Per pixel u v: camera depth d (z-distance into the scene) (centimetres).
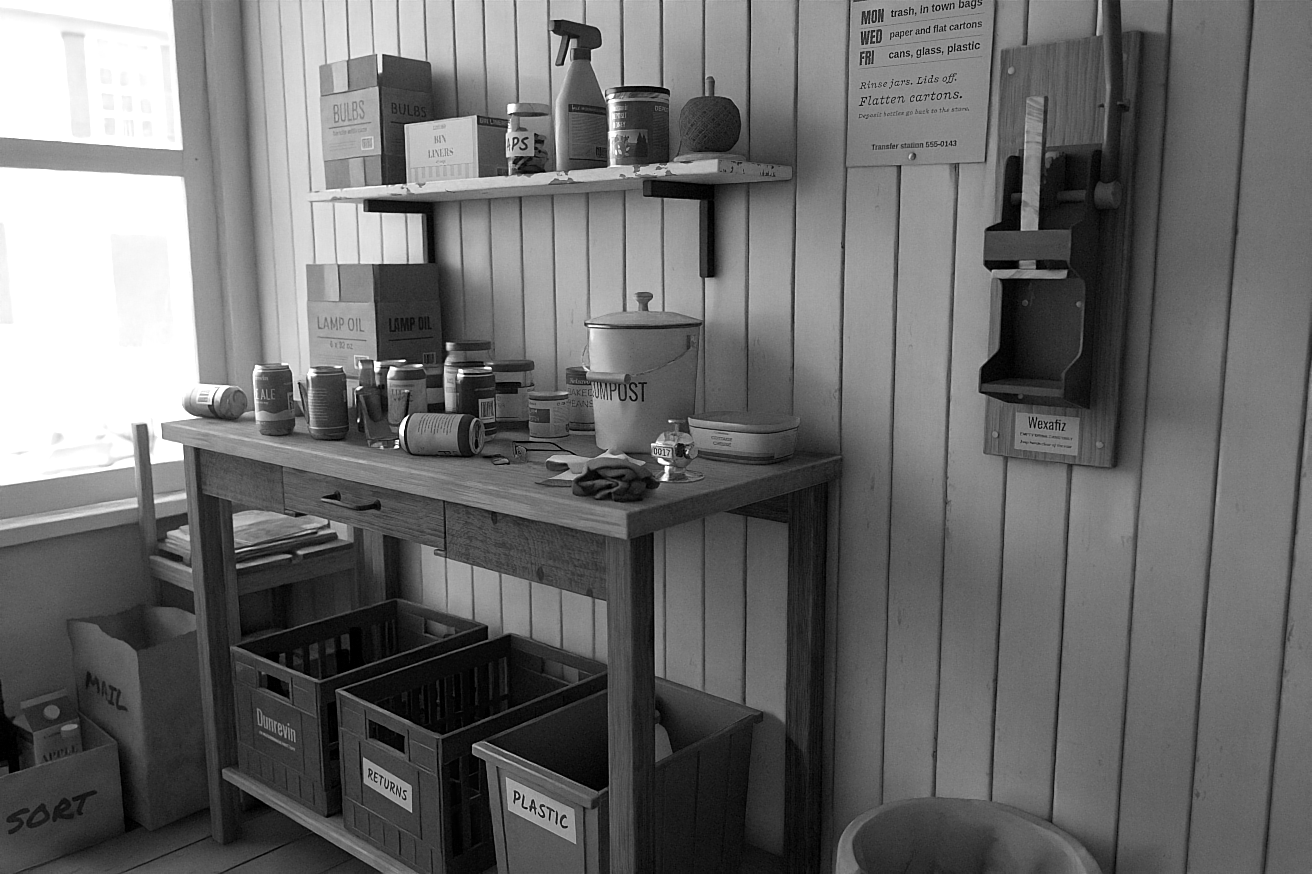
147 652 222.6
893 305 160.6
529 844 165.1
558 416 182.9
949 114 151.0
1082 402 139.5
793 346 173.2
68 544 248.3
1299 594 130.5
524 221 209.1
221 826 220.5
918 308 158.1
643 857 144.3
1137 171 136.4
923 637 164.2
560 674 218.6
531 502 142.7
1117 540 143.7
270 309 272.1
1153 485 139.9
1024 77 141.9
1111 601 145.2
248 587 234.8
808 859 177.3
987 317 151.5
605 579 141.3
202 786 234.6
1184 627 139.6
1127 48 133.4
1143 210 136.5
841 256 165.2
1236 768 137.6
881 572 167.5
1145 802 145.6
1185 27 130.9
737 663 188.3
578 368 195.6
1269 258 128.1
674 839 167.3
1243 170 128.7
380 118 207.7
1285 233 126.7
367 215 241.2
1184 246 134.0
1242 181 129.0
